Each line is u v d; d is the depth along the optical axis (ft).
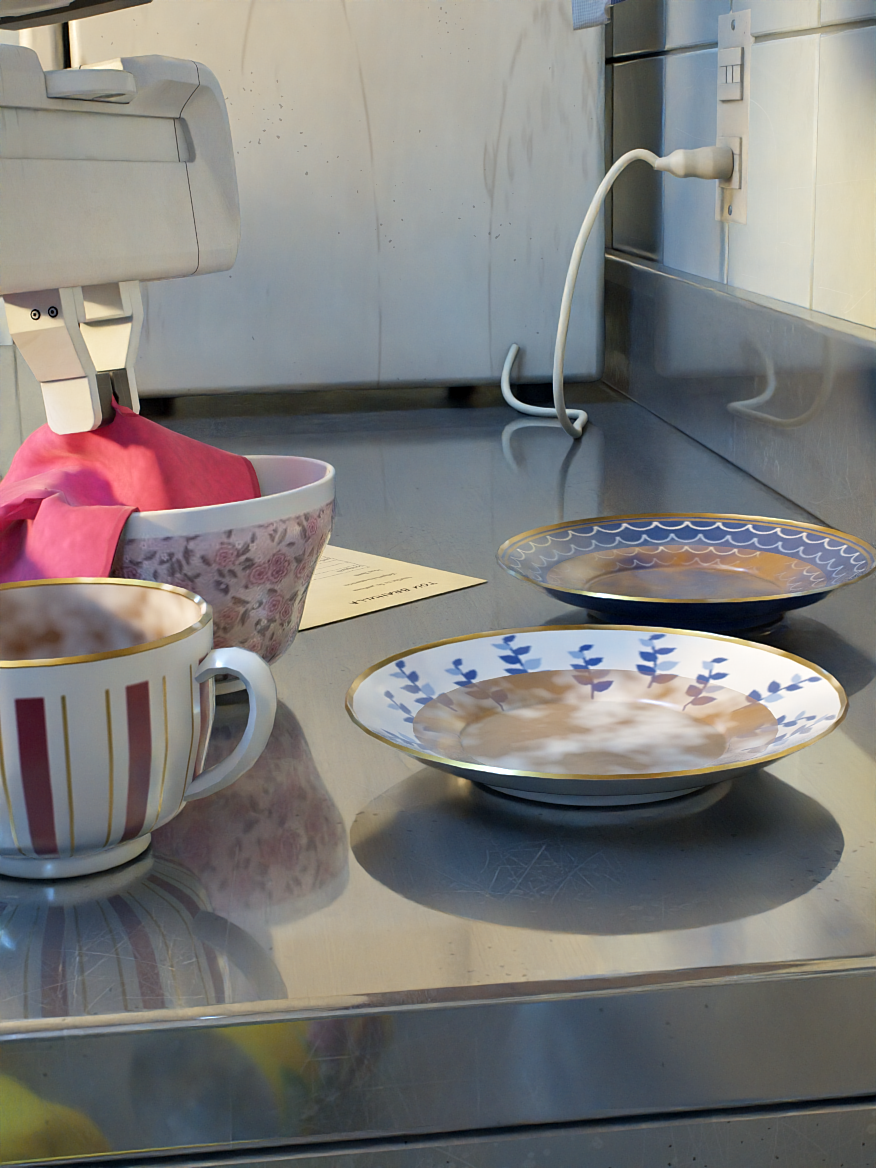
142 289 3.794
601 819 1.639
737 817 1.637
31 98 1.860
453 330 3.895
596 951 1.381
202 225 2.193
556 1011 1.333
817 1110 1.382
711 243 3.606
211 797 1.712
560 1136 1.358
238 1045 1.308
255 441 3.612
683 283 3.529
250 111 3.737
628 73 4.225
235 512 1.865
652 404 3.818
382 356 3.889
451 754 1.712
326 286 3.840
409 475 3.236
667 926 1.421
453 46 3.757
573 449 3.455
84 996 1.326
